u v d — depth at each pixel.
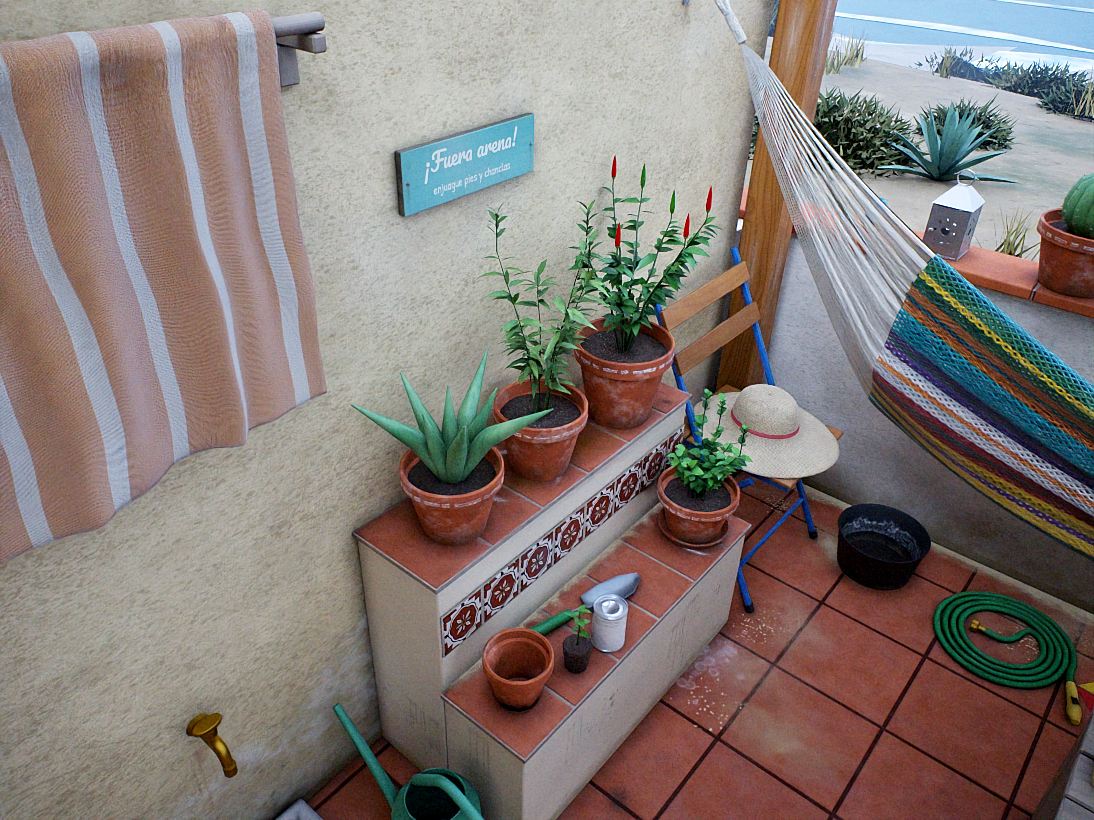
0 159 0.888
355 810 1.903
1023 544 2.496
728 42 2.101
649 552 2.092
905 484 2.663
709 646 2.312
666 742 2.064
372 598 1.773
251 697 1.645
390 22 1.311
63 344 0.994
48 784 1.353
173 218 1.060
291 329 1.270
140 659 1.400
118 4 1.008
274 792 1.816
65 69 0.897
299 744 1.820
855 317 1.957
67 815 1.406
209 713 1.573
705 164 2.242
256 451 1.424
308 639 1.712
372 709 1.987
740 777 1.993
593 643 1.847
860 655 2.301
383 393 1.611
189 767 1.586
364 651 1.876
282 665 1.680
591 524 1.974
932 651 2.319
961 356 1.884
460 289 1.670
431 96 1.429
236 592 1.510
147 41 0.956
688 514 2.020
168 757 1.534
